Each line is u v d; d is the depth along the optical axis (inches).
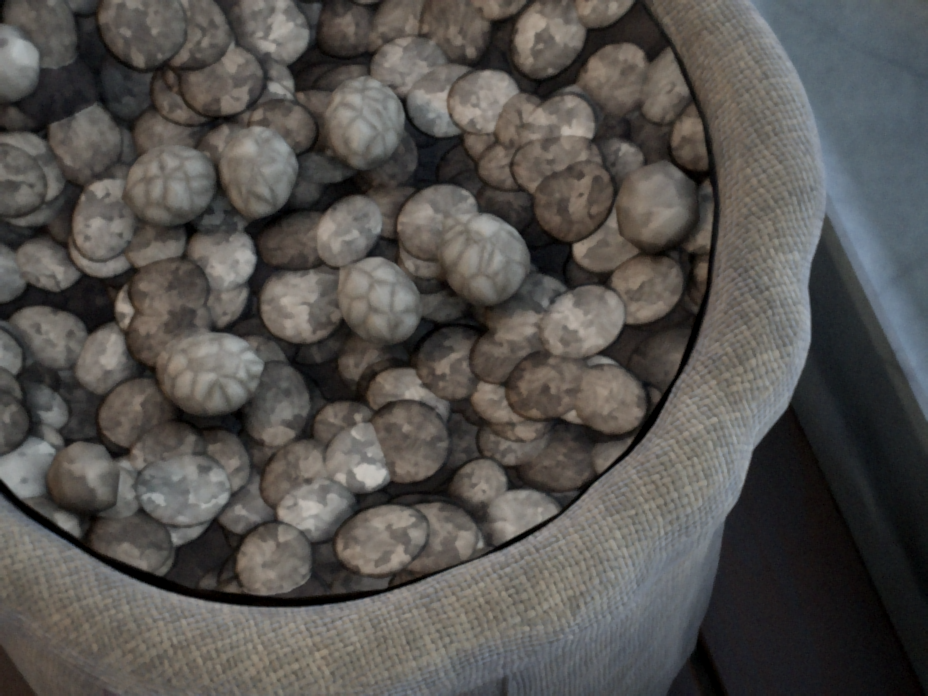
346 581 29.37
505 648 28.56
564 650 29.38
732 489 29.41
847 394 47.93
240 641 28.38
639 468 29.03
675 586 34.61
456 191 32.89
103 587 28.91
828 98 40.04
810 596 44.23
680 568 33.87
